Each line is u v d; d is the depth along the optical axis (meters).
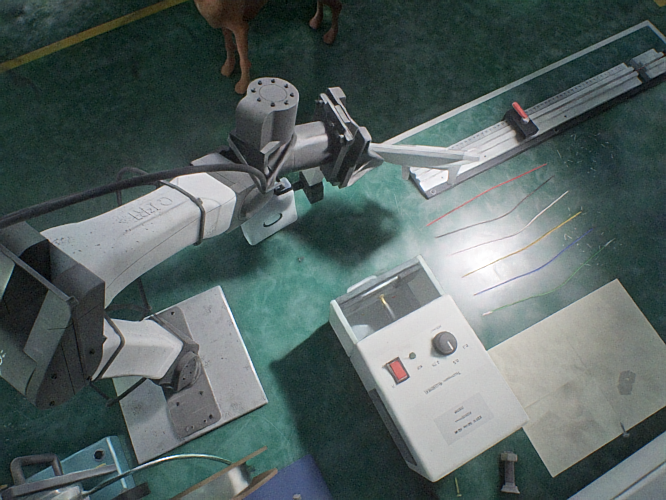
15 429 0.709
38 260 0.346
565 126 0.901
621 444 0.706
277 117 0.484
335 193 0.855
